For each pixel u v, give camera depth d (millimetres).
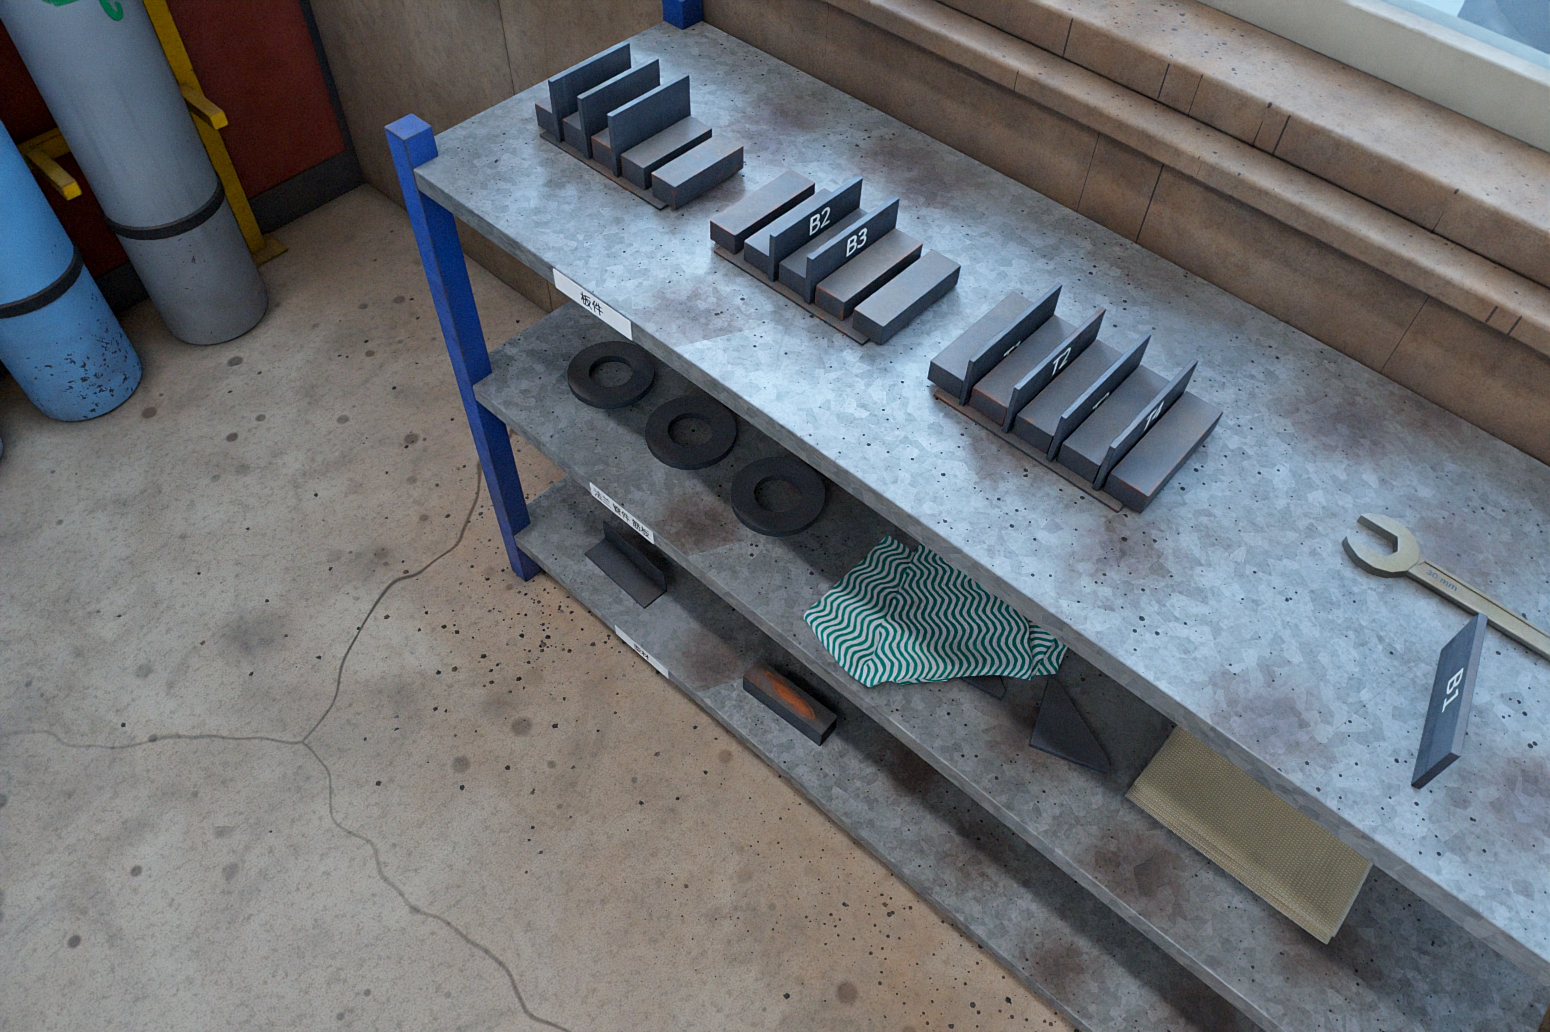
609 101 1218
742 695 1641
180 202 1998
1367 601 909
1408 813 793
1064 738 1210
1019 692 1252
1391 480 993
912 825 1524
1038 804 1170
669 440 1455
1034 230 1199
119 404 2139
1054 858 1151
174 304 2155
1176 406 1000
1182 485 981
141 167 1910
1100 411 993
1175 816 1158
